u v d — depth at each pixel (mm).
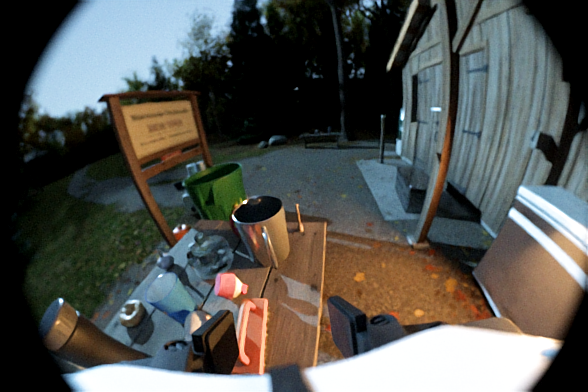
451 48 575
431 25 1456
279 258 445
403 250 1346
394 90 6528
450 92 719
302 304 338
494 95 944
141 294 343
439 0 449
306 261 452
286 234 451
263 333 251
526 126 678
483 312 648
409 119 3113
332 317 82
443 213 1696
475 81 1138
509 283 541
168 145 1413
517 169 854
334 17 4128
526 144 716
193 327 221
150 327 261
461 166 1717
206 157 2009
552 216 321
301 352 243
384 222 1742
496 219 1140
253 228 369
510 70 652
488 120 1120
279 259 447
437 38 1453
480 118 1232
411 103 2856
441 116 861
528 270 427
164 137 1350
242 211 462
